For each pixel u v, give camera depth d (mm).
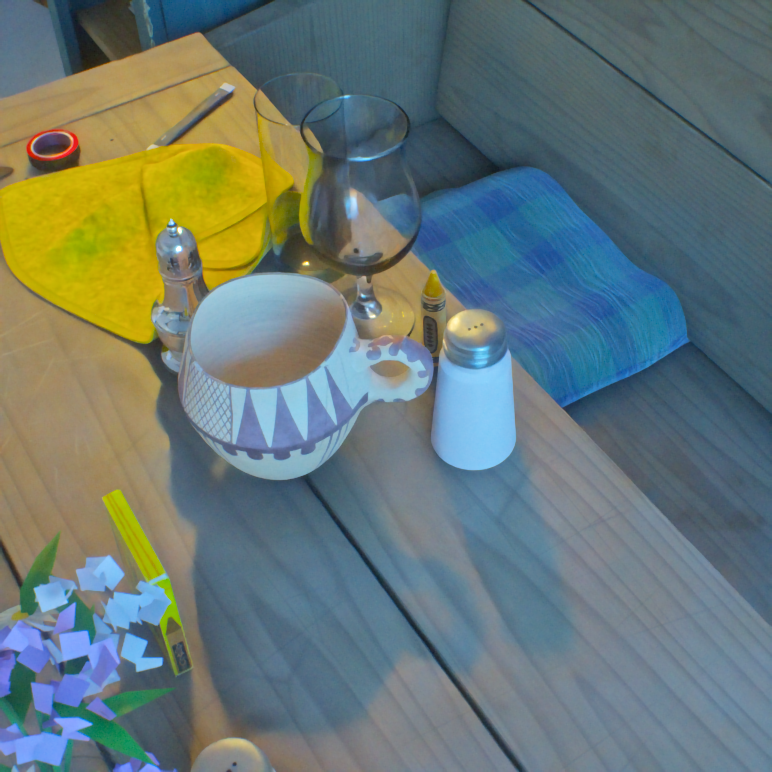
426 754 724
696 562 807
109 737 525
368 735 733
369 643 773
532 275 1366
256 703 748
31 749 526
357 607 791
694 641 768
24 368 937
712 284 1287
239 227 1032
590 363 1286
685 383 1317
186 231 862
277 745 730
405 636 776
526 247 1388
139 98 1168
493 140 1537
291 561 815
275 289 840
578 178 1421
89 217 1014
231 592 801
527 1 1417
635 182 1343
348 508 843
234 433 780
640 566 806
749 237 1226
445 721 737
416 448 876
